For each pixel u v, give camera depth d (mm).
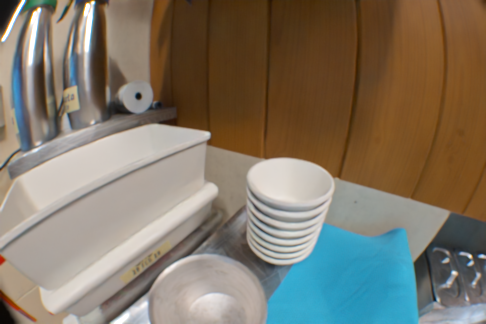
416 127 134
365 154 183
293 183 160
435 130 120
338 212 232
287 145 239
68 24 109
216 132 302
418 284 161
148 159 123
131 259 113
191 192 195
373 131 168
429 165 135
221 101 270
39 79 78
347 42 143
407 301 72
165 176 150
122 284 110
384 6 94
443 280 116
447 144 111
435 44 78
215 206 394
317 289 136
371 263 120
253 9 177
